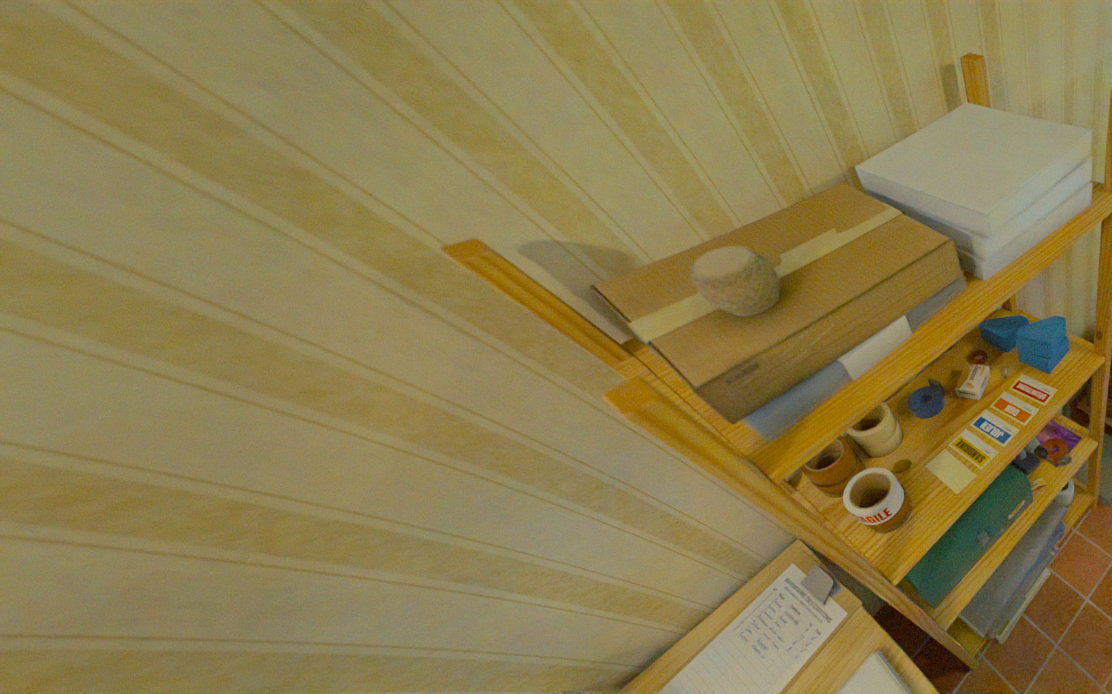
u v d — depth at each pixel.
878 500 0.952
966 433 1.039
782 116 0.723
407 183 0.539
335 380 0.571
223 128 0.484
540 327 0.642
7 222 0.465
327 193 0.519
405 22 0.508
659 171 0.650
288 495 0.595
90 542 0.551
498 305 0.610
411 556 0.681
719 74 0.655
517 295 0.559
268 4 0.475
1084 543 1.849
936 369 1.181
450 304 0.589
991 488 1.226
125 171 0.474
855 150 0.824
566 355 0.671
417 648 0.741
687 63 0.630
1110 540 1.848
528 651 0.843
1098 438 1.469
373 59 0.506
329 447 0.592
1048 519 1.526
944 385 1.143
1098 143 1.382
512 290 0.555
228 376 0.538
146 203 0.483
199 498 0.567
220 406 0.545
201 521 0.576
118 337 0.504
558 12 0.555
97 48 0.454
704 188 0.690
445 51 0.524
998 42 0.960
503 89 0.550
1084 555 1.819
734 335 0.514
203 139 0.483
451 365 0.611
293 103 0.494
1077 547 1.841
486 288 0.599
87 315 0.494
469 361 0.618
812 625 1.009
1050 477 1.422
